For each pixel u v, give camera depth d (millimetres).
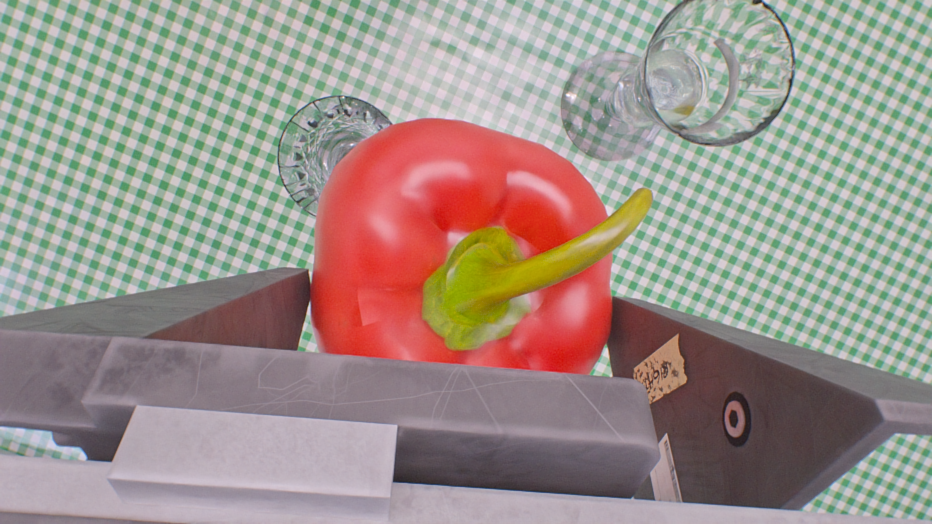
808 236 501
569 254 127
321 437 54
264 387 56
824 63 481
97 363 61
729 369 100
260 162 471
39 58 452
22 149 461
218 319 89
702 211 493
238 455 52
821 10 476
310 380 57
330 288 141
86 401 54
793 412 82
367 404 56
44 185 465
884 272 508
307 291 159
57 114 459
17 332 63
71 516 51
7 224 468
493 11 464
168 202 472
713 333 109
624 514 57
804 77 482
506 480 62
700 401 108
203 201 473
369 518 54
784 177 493
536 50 469
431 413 56
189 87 461
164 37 455
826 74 483
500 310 151
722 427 100
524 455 58
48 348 62
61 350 62
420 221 139
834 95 485
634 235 493
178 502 52
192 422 53
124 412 55
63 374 60
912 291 512
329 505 52
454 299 145
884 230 503
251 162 470
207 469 51
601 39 470
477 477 62
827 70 482
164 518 52
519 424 56
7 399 58
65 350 62
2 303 476
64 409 58
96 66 455
